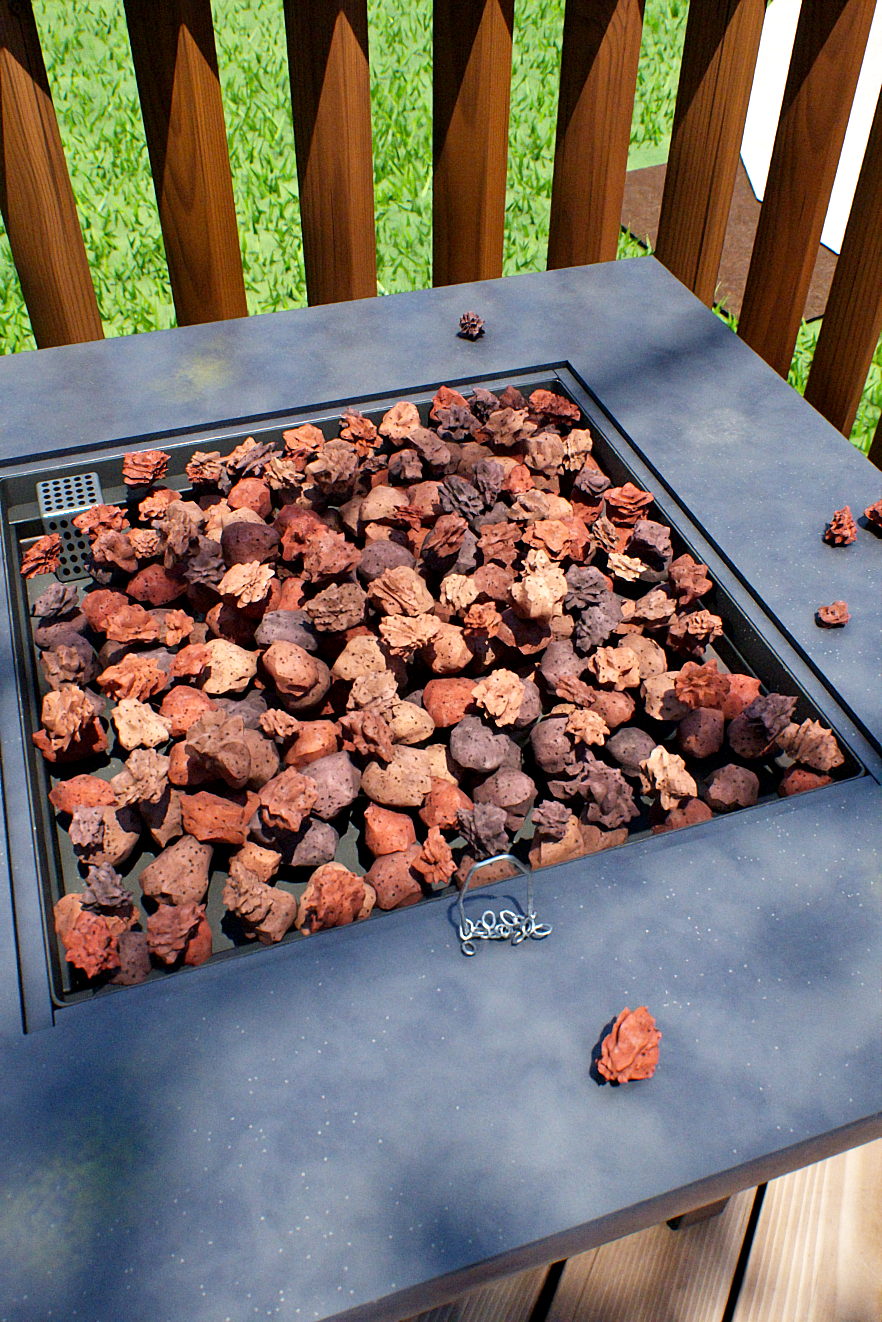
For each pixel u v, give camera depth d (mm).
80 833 615
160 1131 494
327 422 909
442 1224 467
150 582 752
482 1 1036
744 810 631
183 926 565
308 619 714
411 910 583
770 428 892
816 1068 517
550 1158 487
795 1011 537
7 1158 484
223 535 757
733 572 776
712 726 697
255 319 1010
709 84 1201
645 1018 508
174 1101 503
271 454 826
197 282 1125
